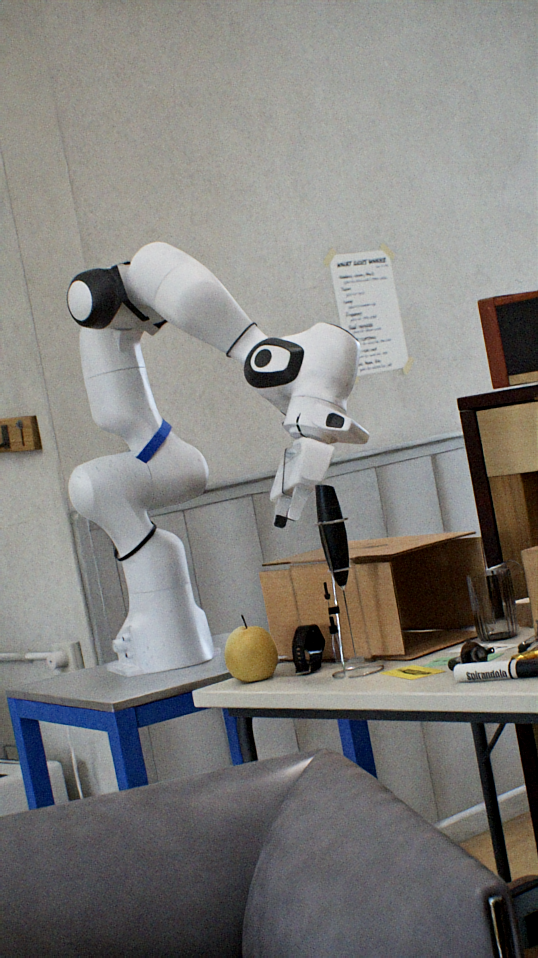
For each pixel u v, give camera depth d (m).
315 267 4.015
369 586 2.484
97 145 3.619
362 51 4.182
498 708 2.099
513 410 2.803
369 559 2.761
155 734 3.576
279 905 1.689
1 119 3.447
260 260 3.901
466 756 4.200
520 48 4.593
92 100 3.619
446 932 1.399
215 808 1.934
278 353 2.620
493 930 1.371
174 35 3.785
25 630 3.681
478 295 4.392
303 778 1.933
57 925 1.825
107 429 2.966
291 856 1.732
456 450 4.267
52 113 3.533
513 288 4.488
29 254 3.467
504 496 2.849
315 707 2.348
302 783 1.915
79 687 2.921
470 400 2.865
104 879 1.857
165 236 3.722
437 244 4.304
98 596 3.493
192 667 2.919
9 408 3.579
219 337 2.792
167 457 2.954
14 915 1.831
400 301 4.197
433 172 4.317
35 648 3.665
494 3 4.536
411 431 4.185
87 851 1.882
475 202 4.415
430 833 1.547
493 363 2.788
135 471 2.923
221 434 3.781
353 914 1.534
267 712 2.473
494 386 2.795
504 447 2.830
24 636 3.688
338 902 1.569
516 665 2.162
